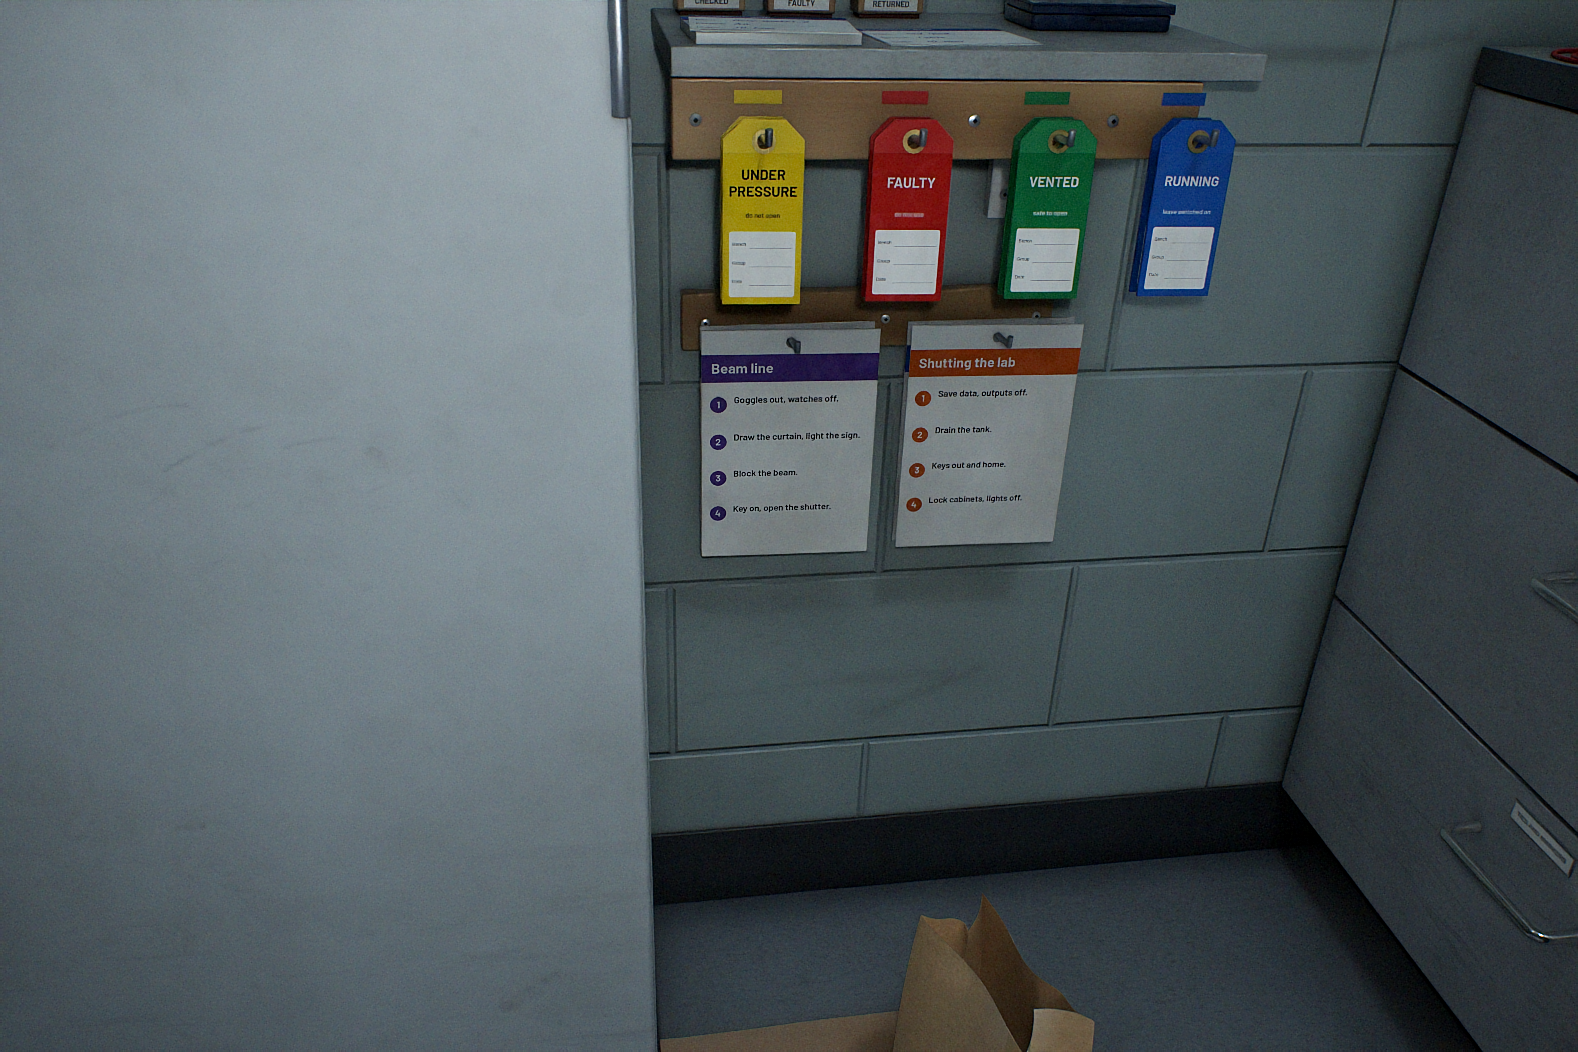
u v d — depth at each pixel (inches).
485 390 22.52
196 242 20.55
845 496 43.46
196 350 21.38
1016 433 43.39
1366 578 49.54
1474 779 43.89
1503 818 42.55
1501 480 41.90
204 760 25.28
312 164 20.26
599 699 26.08
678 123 30.76
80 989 27.57
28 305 20.60
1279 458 48.66
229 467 22.45
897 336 42.80
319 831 26.56
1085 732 53.77
